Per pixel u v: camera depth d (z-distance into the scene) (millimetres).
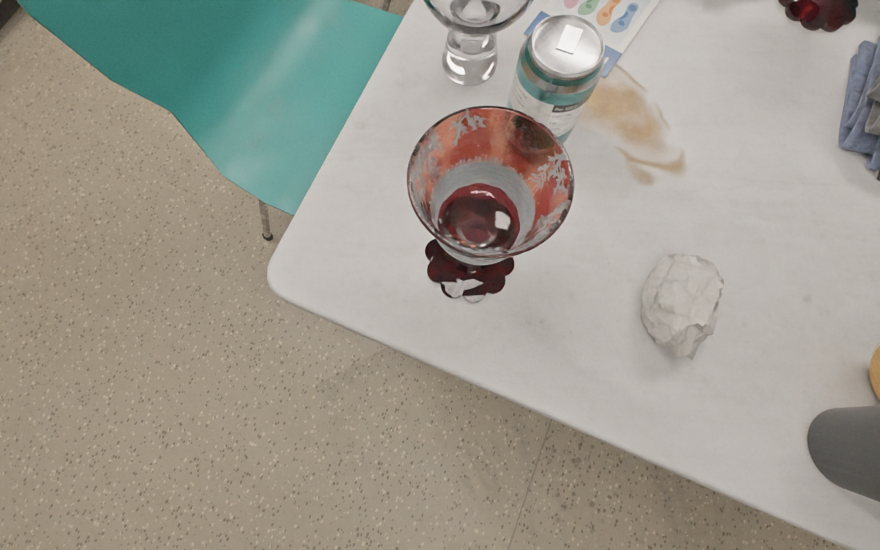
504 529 986
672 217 401
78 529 993
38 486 1018
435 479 1015
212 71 717
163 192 1223
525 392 359
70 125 1285
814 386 359
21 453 1038
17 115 1296
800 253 390
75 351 1103
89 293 1145
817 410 354
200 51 689
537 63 316
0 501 1010
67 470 1027
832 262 388
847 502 335
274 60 788
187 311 1129
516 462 1024
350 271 389
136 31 593
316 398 1067
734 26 460
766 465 343
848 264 387
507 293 382
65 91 1318
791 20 461
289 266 391
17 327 1121
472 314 377
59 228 1196
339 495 1008
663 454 345
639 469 1018
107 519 998
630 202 405
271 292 1141
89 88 1320
